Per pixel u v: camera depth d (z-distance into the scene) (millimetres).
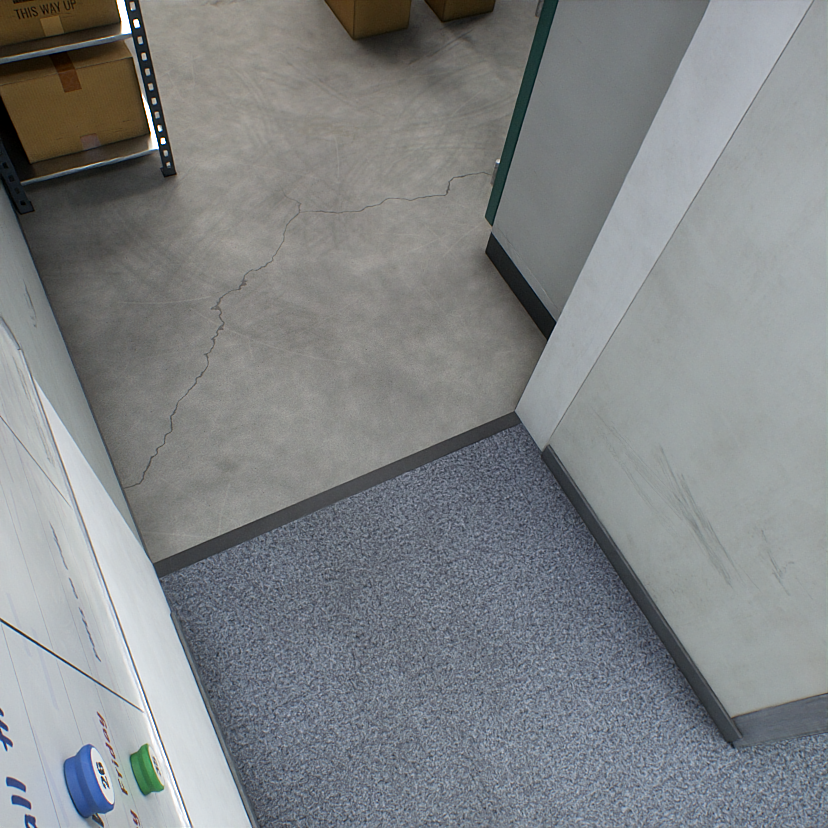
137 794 580
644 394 1626
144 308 2245
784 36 1034
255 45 2876
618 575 2015
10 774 340
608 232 1530
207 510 1967
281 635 1837
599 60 1695
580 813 1725
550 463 2122
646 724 1837
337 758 1721
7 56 1950
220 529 1947
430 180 2640
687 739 1832
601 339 1693
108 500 1444
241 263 2368
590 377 1792
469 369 2277
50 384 1279
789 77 1050
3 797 321
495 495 2085
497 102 2882
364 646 1848
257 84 2773
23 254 1919
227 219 2447
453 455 2130
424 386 2229
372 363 2246
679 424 1557
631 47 1596
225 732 1719
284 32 2933
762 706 1669
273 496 2007
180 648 1669
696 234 1317
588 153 1849
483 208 2605
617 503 1898
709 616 1722
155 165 2523
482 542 2014
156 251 2352
